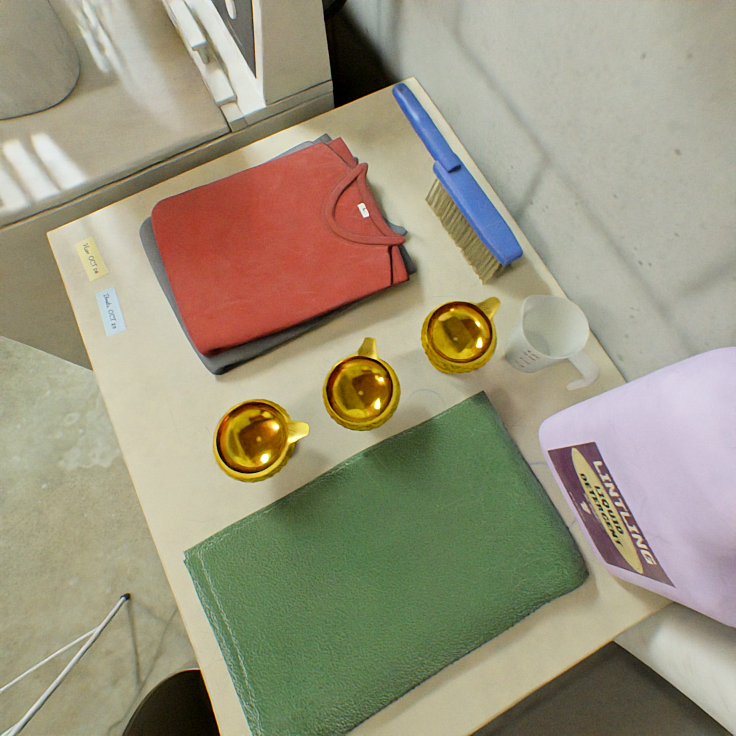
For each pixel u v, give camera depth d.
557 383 0.534
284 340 0.537
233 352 0.526
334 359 0.542
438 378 0.535
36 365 1.474
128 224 0.595
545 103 0.448
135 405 0.527
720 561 0.311
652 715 0.578
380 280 0.540
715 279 0.363
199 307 0.528
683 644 0.441
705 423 0.268
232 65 0.651
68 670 1.009
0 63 0.568
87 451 1.397
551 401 0.528
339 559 0.463
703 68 0.306
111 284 0.571
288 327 0.524
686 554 0.316
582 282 0.530
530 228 0.577
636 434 0.316
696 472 0.275
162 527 0.490
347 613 0.449
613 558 0.429
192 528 0.490
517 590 0.453
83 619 1.269
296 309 0.528
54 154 0.608
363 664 0.435
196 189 0.570
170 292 0.556
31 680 1.238
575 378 0.535
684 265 0.385
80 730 1.208
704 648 0.421
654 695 0.601
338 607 0.450
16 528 1.336
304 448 0.513
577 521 0.480
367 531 0.470
